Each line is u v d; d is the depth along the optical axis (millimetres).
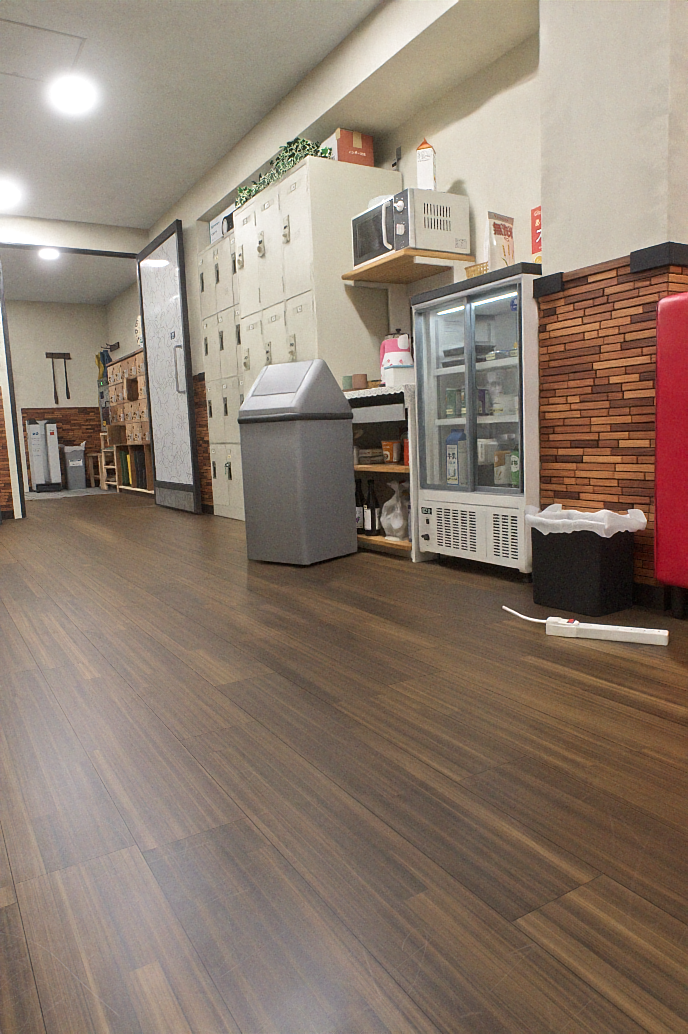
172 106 3668
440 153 3239
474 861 889
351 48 3067
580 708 1351
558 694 1426
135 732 1330
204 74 3361
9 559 3459
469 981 697
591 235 2107
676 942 737
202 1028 655
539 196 2771
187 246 5030
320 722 1339
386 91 3123
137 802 1072
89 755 1241
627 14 1935
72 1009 684
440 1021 651
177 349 5131
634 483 2060
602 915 782
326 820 999
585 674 1532
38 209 5171
